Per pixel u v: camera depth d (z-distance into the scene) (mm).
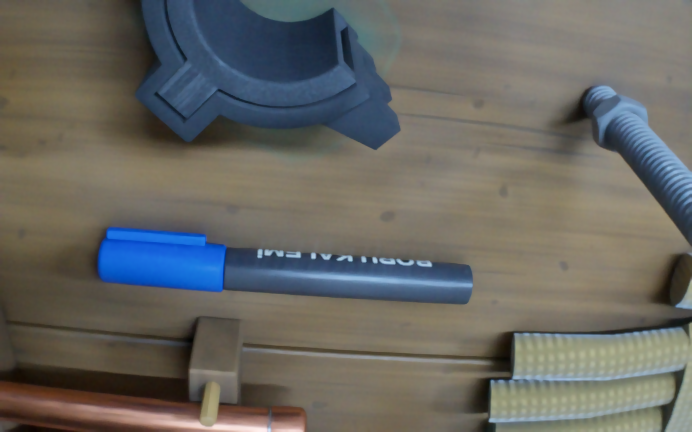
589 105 199
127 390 273
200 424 223
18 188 214
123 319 249
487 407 288
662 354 249
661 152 162
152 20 136
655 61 198
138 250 217
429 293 229
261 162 214
